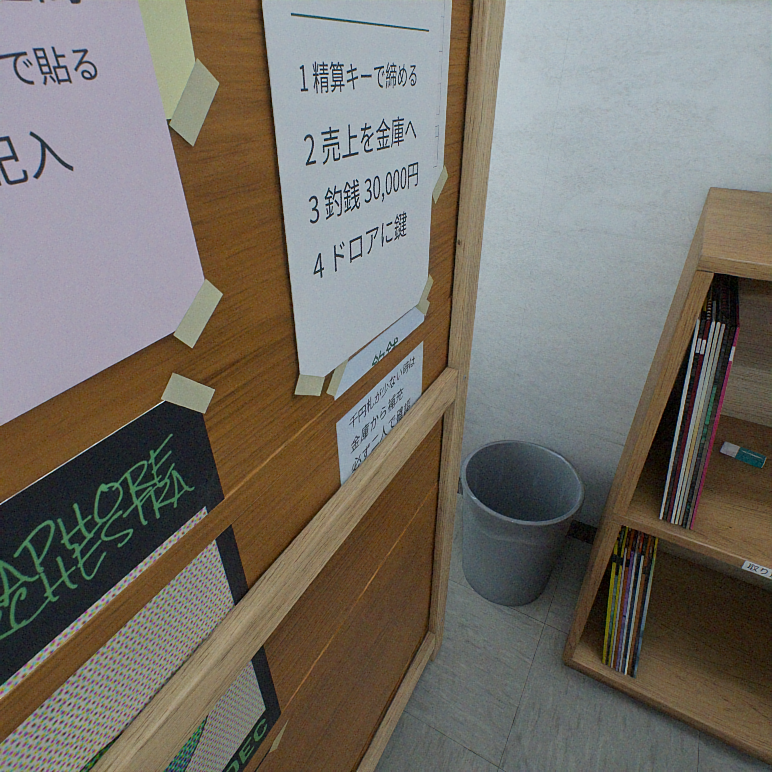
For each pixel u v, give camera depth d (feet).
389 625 2.456
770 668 3.098
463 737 3.015
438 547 2.753
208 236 0.863
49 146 0.602
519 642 3.497
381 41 1.118
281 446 1.225
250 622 1.199
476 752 2.950
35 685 0.794
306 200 1.039
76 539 0.791
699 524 2.395
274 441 1.196
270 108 0.908
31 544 0.728
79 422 0.747
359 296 1.331
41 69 0.574
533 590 3.629
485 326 3.693
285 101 0.915
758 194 2.463
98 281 0.699
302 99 0.951
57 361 0.679
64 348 0.682
